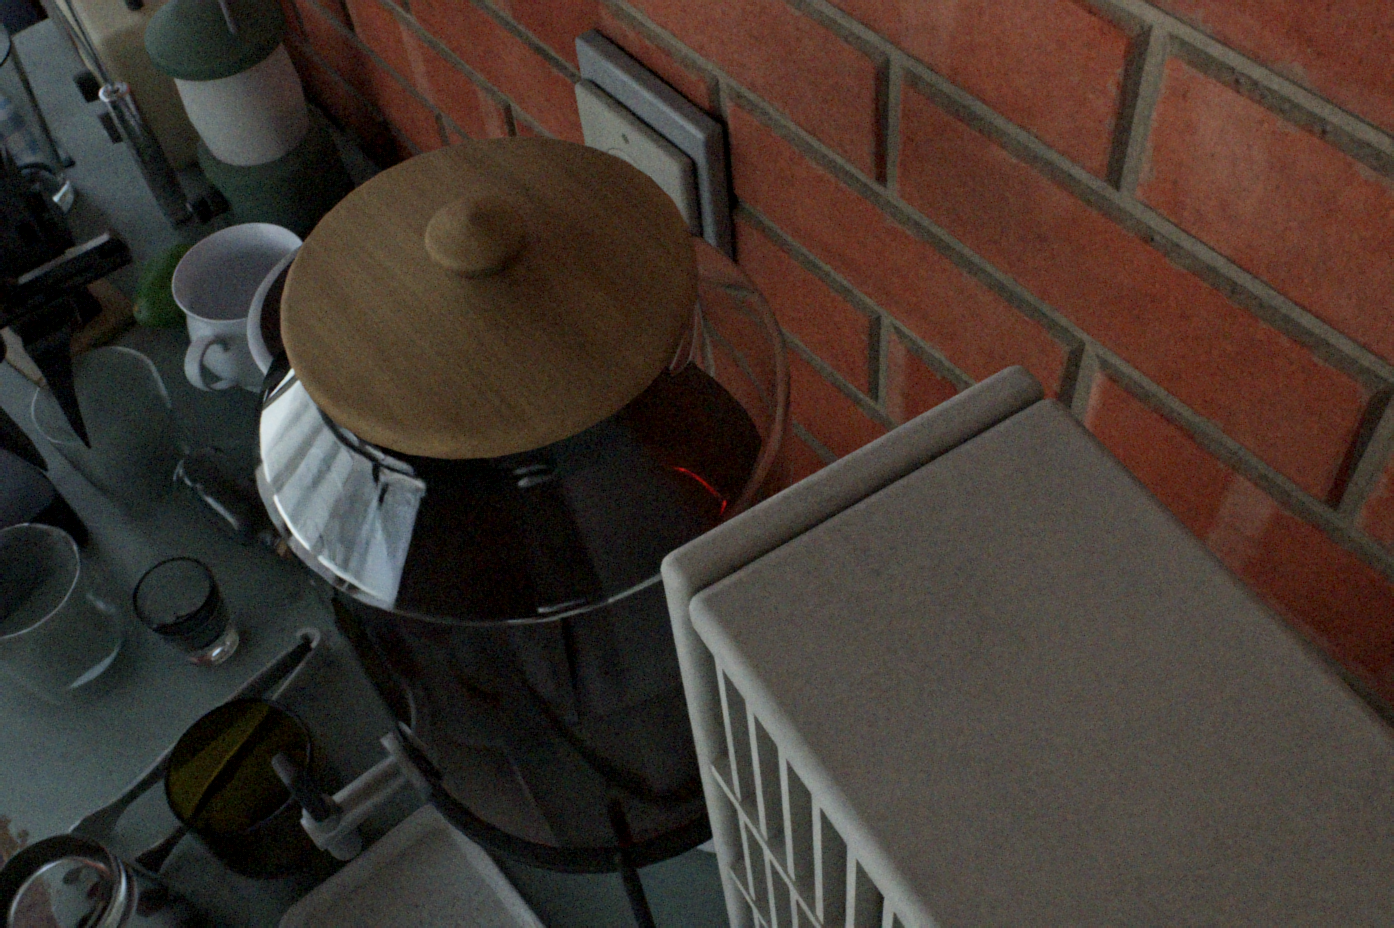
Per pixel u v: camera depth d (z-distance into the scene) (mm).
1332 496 452
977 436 319
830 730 278
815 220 614
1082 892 256
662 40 638
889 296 601
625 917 747
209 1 913
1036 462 312
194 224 1087
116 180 1123
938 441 318
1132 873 257
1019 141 479
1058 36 431
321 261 456
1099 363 513
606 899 753
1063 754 272
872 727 278
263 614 875
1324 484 450
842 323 650
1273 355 435
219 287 988
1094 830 262
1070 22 424
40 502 875
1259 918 251
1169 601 289
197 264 952
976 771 271
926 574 297
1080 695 279
